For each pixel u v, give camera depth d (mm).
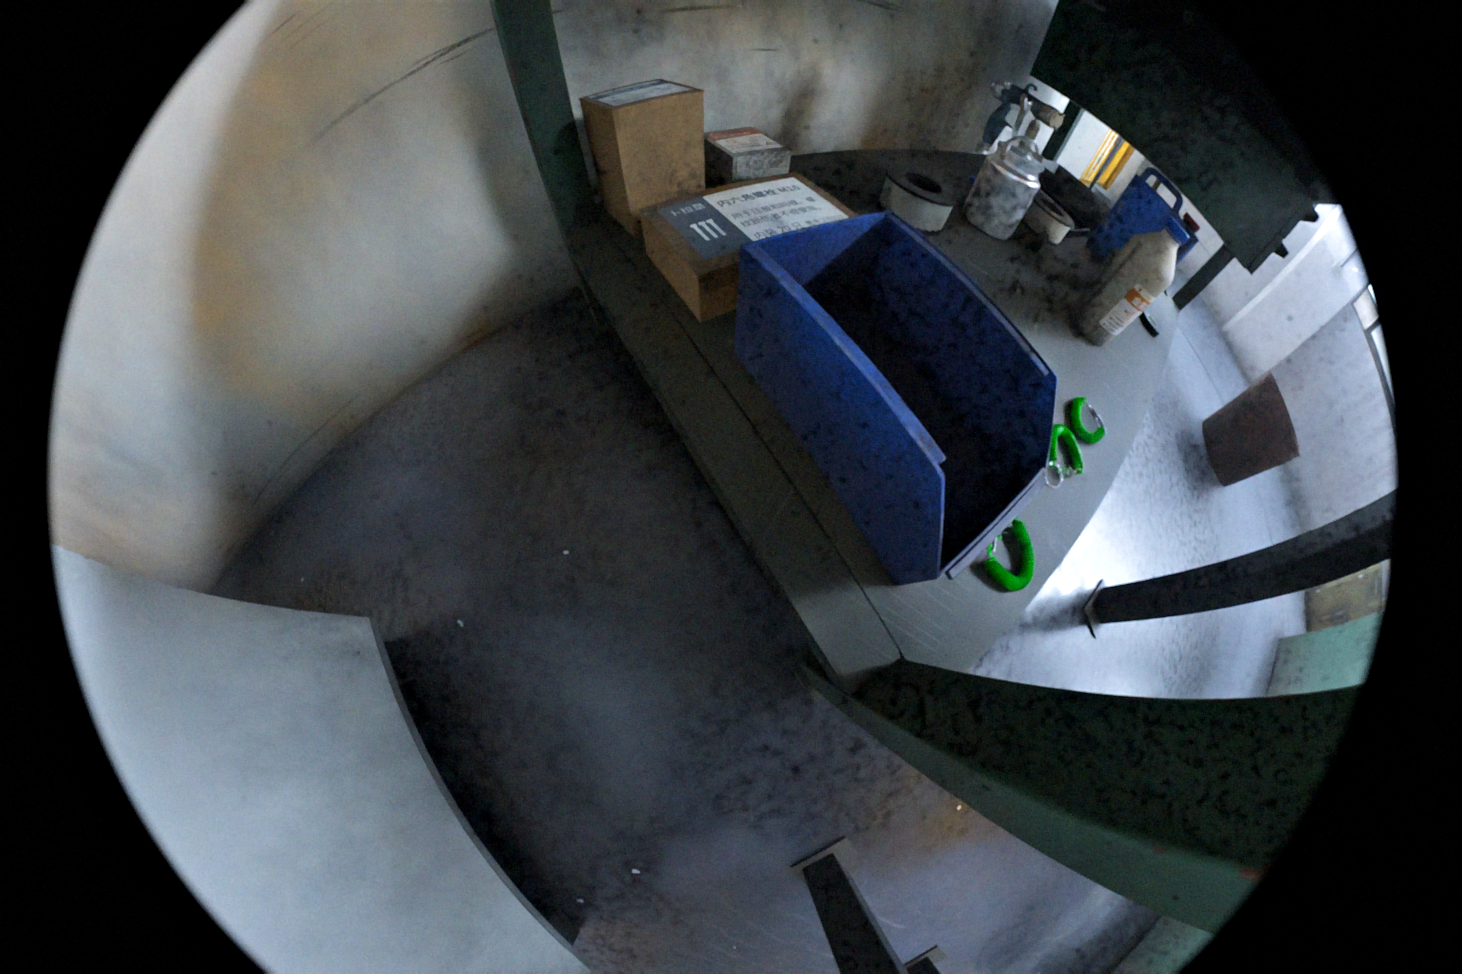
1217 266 288
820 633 252
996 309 210
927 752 135
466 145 280
